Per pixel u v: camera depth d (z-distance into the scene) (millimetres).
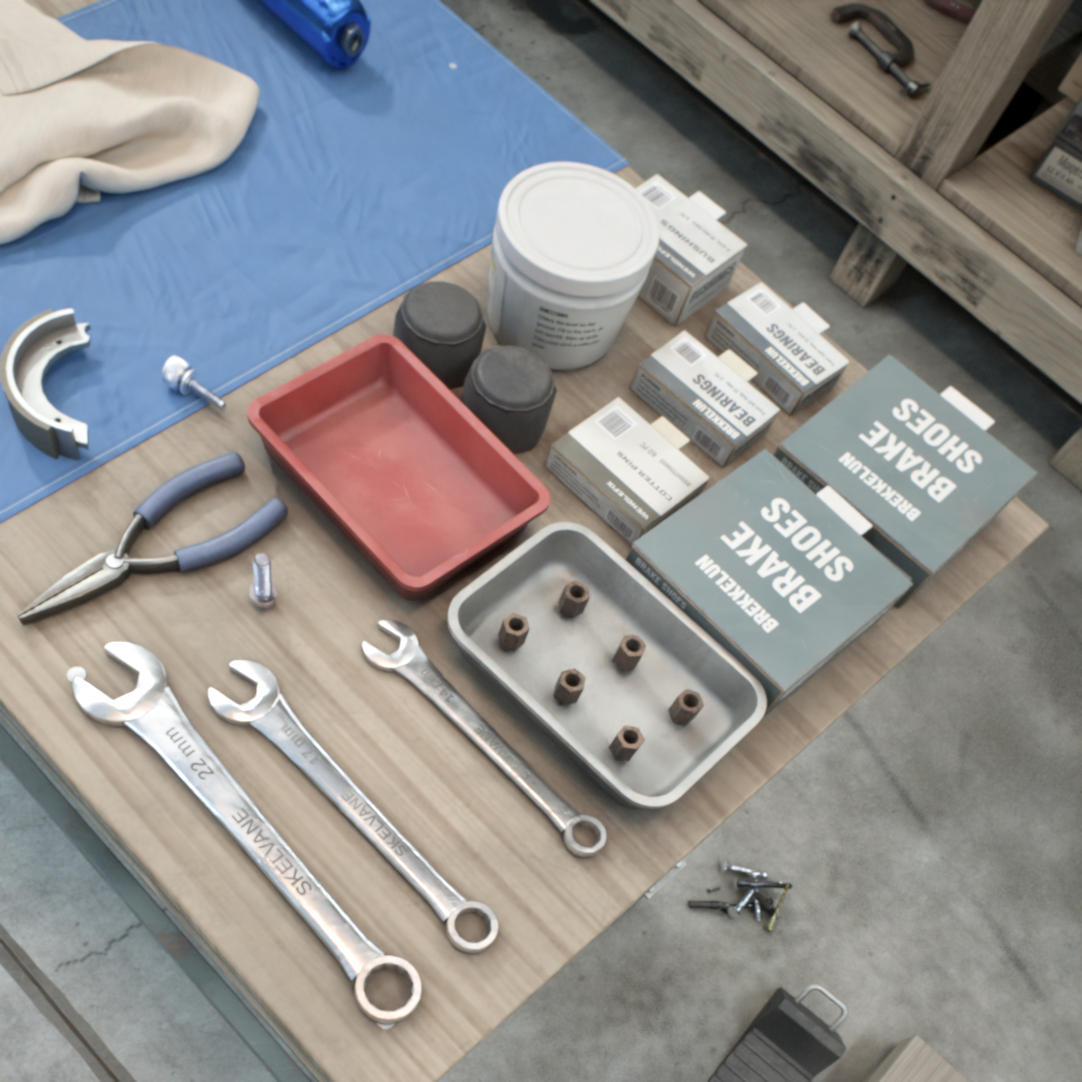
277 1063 1073
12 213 655
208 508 617
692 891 1451
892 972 1448
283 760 568
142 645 581
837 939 1454
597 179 647
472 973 540
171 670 578
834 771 1547
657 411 686
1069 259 1632
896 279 1893
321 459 637
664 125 1994
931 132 1629
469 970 541
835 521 622
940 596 664
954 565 674
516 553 598
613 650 618
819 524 620
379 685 591
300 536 619
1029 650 1671
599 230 631
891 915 1478
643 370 672
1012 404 1855
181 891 536
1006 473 653
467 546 628
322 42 731
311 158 726
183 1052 1290
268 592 586
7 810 1368
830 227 1954
